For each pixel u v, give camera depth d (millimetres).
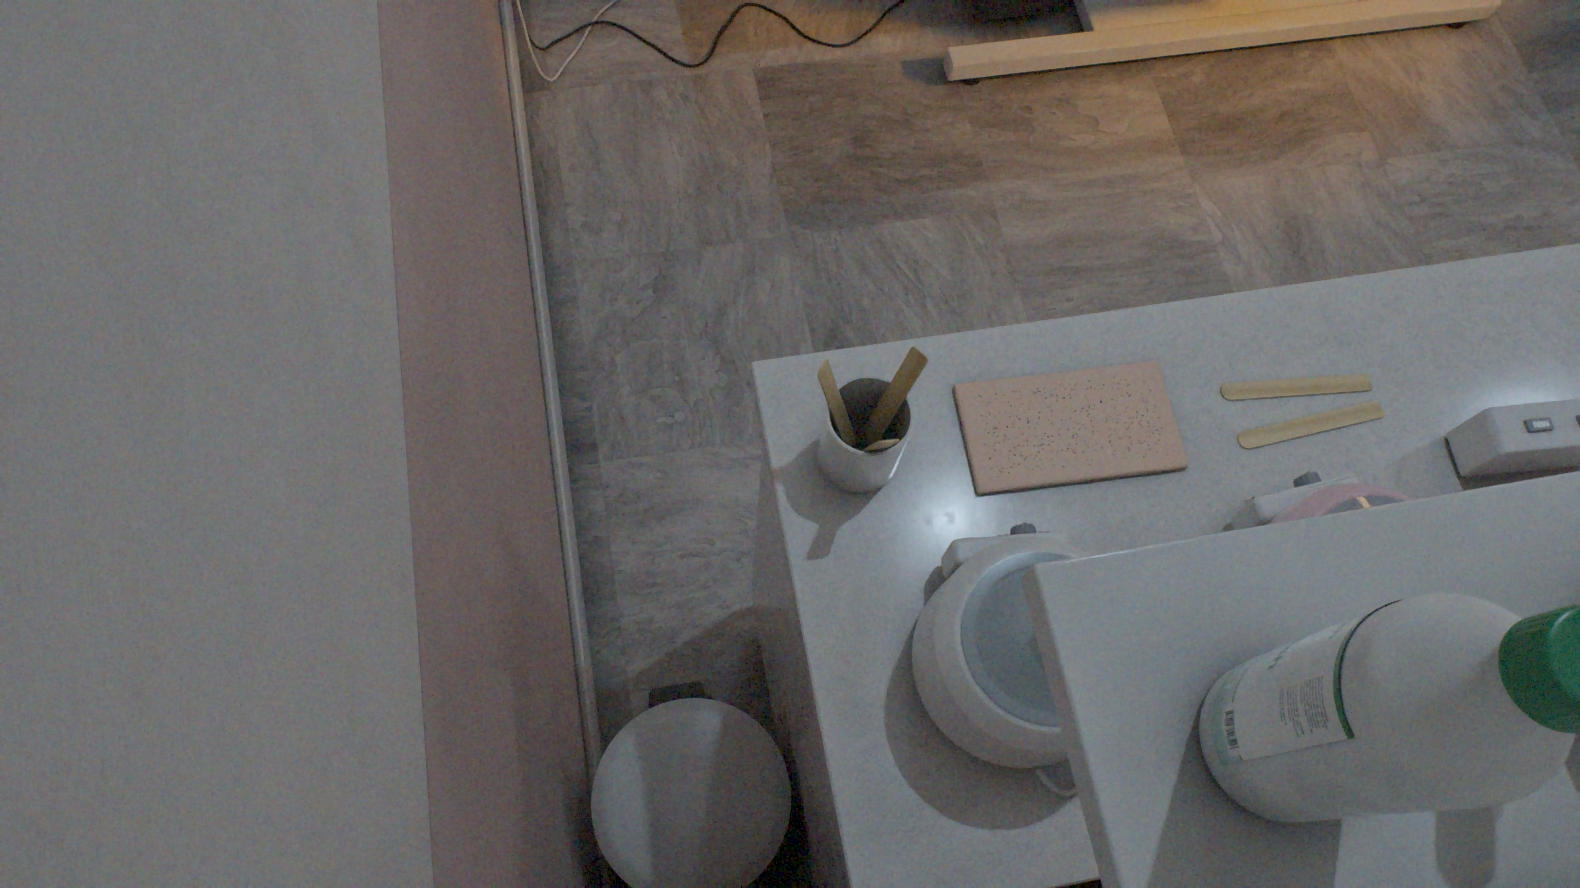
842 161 2186
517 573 1244
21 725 305
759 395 1001
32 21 371
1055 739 790
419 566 788
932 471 982
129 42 444
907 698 906
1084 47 2233
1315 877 432
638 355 2004
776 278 2079
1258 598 473
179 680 401
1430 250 2178
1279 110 2290
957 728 842
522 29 2267
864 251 2111
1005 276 2106
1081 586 471
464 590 933
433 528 852
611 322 2026
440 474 909
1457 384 1042
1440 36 2388
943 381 1016
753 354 2017
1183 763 446
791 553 947
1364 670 332
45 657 321
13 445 322
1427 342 1057
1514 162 2270
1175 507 981
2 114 343
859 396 943
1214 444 1006
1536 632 285
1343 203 2210
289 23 677
